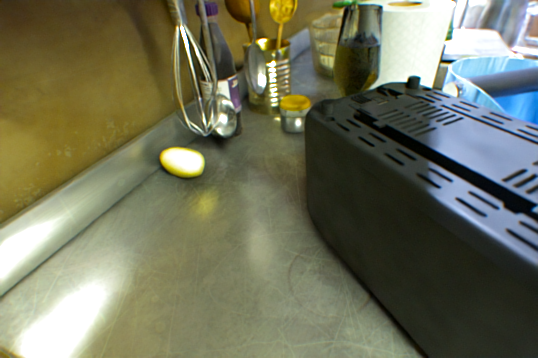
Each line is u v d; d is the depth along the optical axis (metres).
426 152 0.232
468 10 0.981
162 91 0.525
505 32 0.840
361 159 0.239
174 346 0.286
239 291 0.329
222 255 0.369
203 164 0.485
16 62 0.323
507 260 0.157
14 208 0.350
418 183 0.199
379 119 0.268
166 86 0.531
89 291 0.339
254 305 0.315
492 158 0.211
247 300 0.320
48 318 0.316
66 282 0.350
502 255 0.158
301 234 0.390
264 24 0.818
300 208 0.429
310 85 0.817
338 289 0.324
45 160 0.370
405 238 0.224
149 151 0.501
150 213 0.438
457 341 0.214
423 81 0.418
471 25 1.001
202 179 0.498
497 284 0.166
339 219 0.311
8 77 0.319
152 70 0.495
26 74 0.333
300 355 0.273
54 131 0.373
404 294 0.253
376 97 0.330
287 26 0.964
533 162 0.205
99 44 0.403
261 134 0.611
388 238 0.244
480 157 0.213
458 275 0.190
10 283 0.346
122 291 0.337
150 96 0.502
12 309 0.326
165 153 0.474
